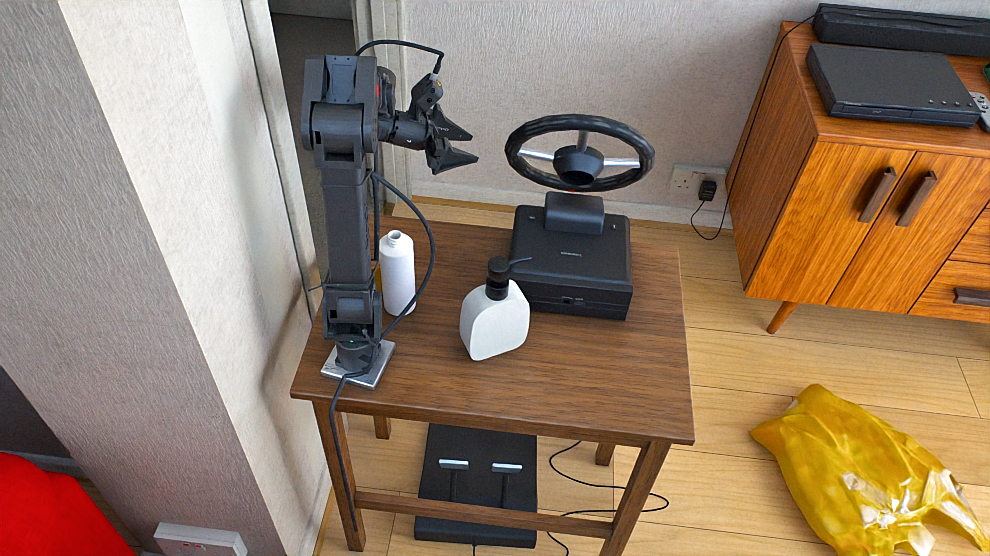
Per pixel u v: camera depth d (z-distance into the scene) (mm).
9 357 965
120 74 663
